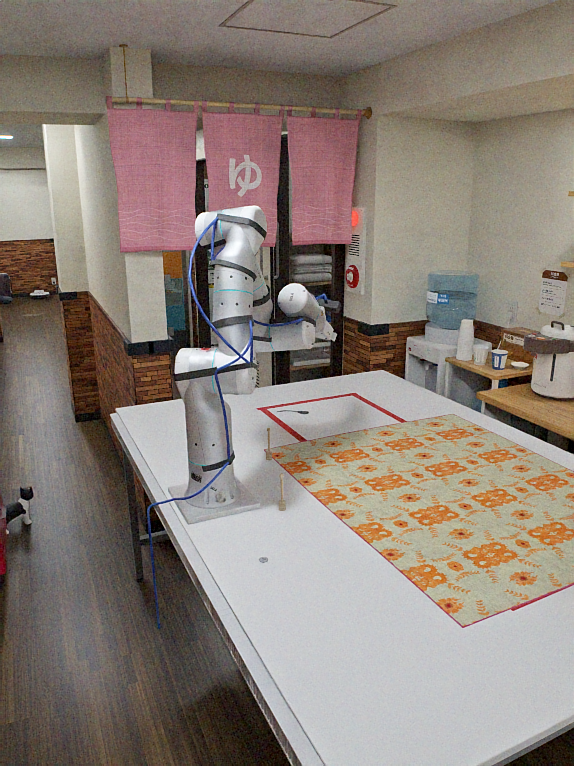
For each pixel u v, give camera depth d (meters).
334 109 2.786
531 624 1.182
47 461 3.894
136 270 2.675
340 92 3.083
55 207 4.109
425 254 3.131
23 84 2.505
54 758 1.790
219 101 2.576
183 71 2.750
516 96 2.244
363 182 3.002
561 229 2.644
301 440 2.107
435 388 3.180
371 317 3.103
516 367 2.667
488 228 3.066
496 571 1.355
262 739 1.866
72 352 4.423
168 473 1.859
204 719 1.942
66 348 4.572
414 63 2.505
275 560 1.409
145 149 2.507
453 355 2.937
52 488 3.528
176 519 1.598
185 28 2.149
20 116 2.679
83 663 2.180
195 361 1.525
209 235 1.602
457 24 2.100
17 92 2.504
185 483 1.794
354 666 1.083
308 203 2.875
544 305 2.790
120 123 2.442
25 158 6.750
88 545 2.944
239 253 1.541
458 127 3.002
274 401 2.511
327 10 1.948
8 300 9.850
